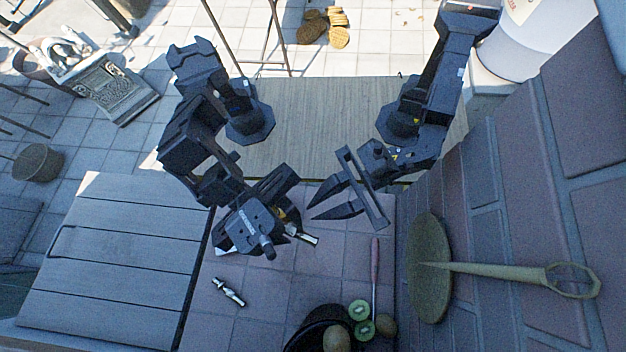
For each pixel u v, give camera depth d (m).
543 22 0.909
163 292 0.714
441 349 0.342
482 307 0.259
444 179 0.390
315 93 0.886
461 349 0.291
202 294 0.647
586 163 0.163
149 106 1.984
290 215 0.319
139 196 0.827
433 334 0.377
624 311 0.135
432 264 0.367
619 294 0.138
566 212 0.177
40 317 0.718
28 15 2.486
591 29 0.169
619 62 0.141
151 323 0.688
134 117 1.957
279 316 0.614
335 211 0.338
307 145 0.815
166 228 0.780
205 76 0.400
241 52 2.108
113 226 0.797
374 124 0.822
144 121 1.935
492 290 0.246
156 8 2.398
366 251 0.650
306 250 0.664
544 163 0.196
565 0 0.828
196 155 0.236
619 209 0.142
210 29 2.237
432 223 0.384
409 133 0.756
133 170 1.789
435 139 0.324
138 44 2.244
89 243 0.784
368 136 0.808
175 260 0.743
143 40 2.257
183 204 0.804
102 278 0.742
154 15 2.365
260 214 0.214
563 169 0.179
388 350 0.571
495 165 0.263
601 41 0.161
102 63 1.602
